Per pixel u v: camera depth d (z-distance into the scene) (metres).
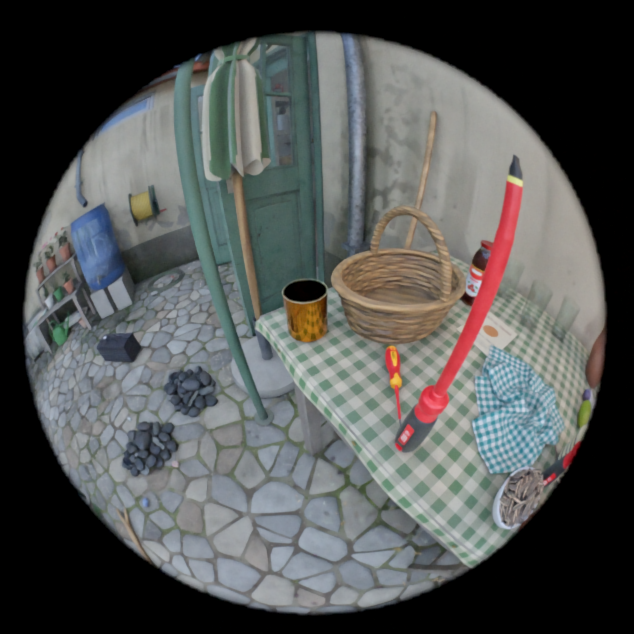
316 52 0.661
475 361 0.391
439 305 0.357
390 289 0.565
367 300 0.367
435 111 0.530
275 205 1.219
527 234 0.499
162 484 0.797
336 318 0.505
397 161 0.796
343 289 0.394
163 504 0.716
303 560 0.590
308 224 1.444
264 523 0.720
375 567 0.542
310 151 1.168
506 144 0.395
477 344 0.422
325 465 0.926
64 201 1.161
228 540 0.639
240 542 0.640
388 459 0.276
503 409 0.278
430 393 0.207
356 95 0.655
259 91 0.533
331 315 0.514
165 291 2.136
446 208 0.726
